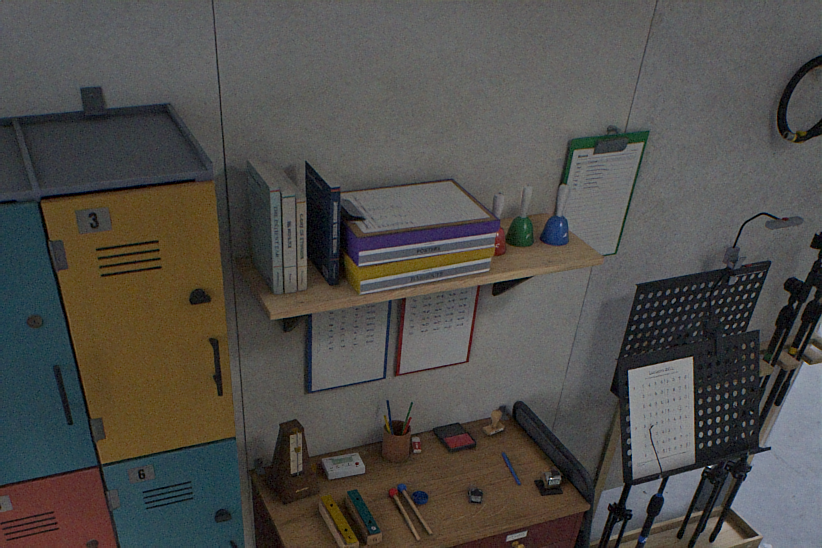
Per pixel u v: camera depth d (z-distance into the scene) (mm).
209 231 1504
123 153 1493
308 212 1858
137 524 1894
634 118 2080
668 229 2359
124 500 1835
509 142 1997
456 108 1892
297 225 1720
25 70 1536
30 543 1818
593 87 1983
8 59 1515
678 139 2171
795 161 2367
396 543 2173
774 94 2189
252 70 1680
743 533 3376
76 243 1431
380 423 2440
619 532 3075
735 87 2130
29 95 1565
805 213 2517
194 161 1476
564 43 1885
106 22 1534
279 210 1684
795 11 2049
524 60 1876
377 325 2187
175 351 1639
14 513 1750
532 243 2021
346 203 1824
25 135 1542
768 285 2667
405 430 2340
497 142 1985
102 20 1529
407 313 2197
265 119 1752
